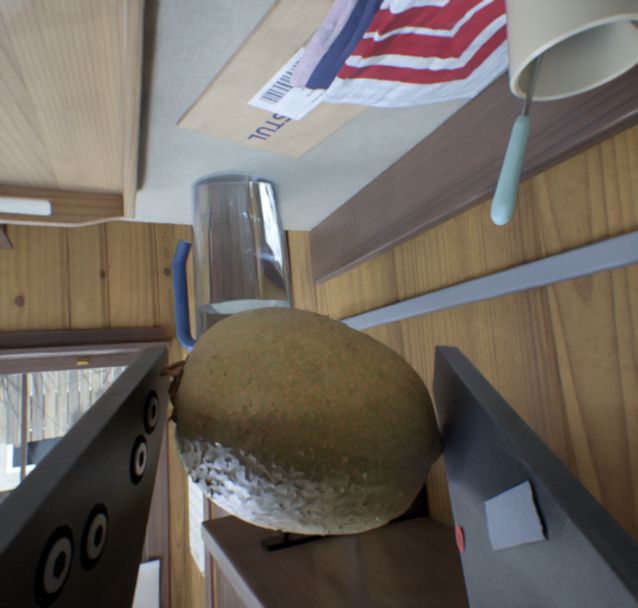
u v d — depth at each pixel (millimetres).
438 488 518
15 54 327
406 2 287
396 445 86
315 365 85
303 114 421
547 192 387
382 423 85
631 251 317
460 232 475
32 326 2016
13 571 53
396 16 297
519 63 246
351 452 82
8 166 473
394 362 92
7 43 317
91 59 333
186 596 2074
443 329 501
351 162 532
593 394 357
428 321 523
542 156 365
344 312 703
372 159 529
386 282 602
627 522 341
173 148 473
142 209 623
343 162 530
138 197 584
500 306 431
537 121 369
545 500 61
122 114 378
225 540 505
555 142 355
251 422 81
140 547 91
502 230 428
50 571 59
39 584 57
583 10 224
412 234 520
